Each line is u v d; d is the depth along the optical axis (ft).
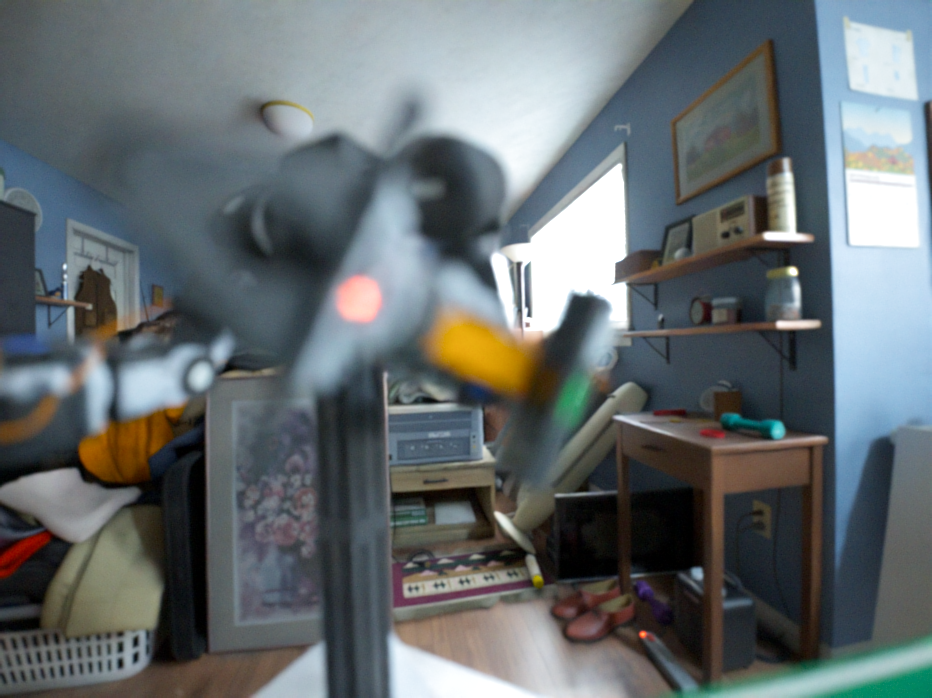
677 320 5.886
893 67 3.817
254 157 0.381
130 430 5.116
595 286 0.757
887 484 3.783
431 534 6.776
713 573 3.565
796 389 4.076
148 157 0.317
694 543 5.356
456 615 4.880
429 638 4.486
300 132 7.769
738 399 4.489
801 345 4.011
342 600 1.510
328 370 0.588
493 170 1.246
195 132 8.203
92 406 1.134
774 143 4.142
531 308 12.356
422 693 1.843
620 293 7.504
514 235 14.088
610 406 6.493
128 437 5.106
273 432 0.541
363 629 1.502
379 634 1.584
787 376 4.174
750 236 4.022
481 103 7.589
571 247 9.612
